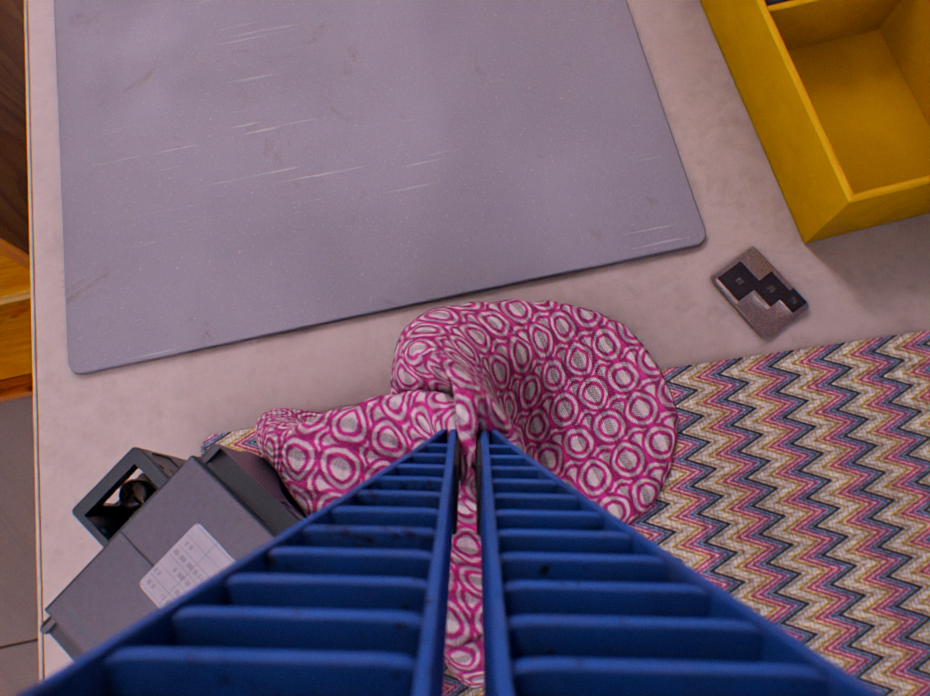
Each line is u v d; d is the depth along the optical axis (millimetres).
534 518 111
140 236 280
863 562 234
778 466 244
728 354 259
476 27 303
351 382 262
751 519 239
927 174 273
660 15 304
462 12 305
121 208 284
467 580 193
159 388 264
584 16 302
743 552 236
